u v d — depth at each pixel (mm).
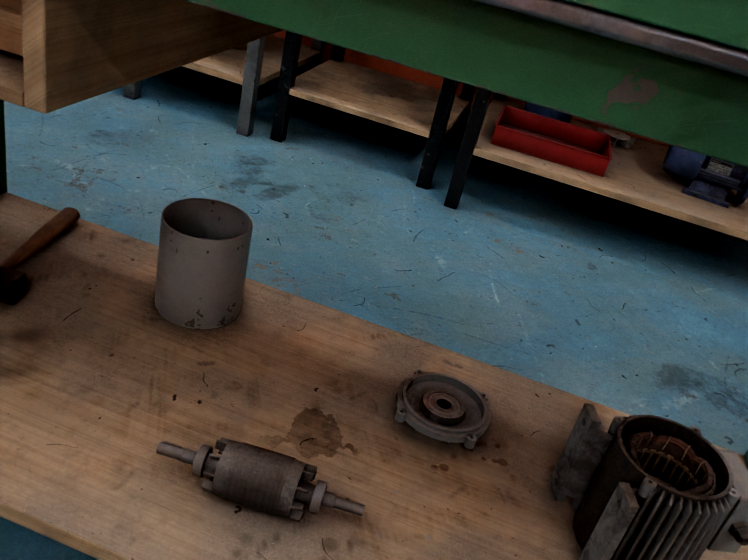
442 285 1791
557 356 1627
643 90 414
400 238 1961
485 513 880
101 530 748
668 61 404
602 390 1550
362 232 1944
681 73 404
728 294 2104
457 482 915
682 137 418
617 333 1772
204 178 2020
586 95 424
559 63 421
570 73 421
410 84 2627
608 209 2487
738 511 810
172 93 2547
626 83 415
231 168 2115
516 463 968
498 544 843
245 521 795
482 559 820
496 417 1042
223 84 2749
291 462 798
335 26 449
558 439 1029
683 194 2153
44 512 751
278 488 777
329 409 980
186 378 972
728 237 2503
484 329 1658
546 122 2339
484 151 2105
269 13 458
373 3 437
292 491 778
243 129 2342
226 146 2246
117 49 639
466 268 1894
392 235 1966
